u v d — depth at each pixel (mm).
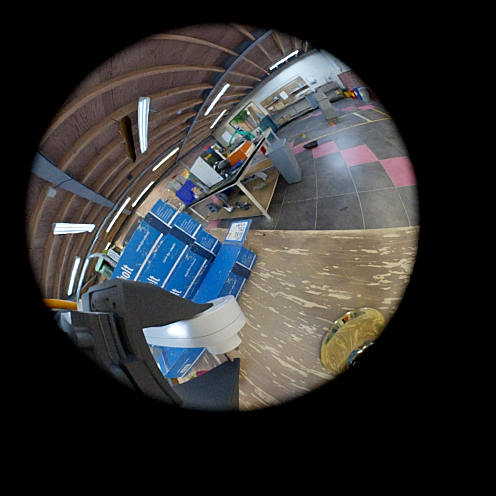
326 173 1032
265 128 3751
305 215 1034
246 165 1151
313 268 165
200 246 315
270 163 2083
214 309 63
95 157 974
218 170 1146
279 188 1683
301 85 1921
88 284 2256
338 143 992
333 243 156
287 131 3231
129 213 4414
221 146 7755
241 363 101
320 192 1002
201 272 310
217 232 577
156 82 763
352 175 677
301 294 150
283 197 1488
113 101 512
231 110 4945
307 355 53
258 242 332
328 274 132
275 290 197
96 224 2030
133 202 4081
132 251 216
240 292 249
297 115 3233
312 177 1216
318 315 98
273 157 1294
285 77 1984
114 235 3881
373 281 50
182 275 279
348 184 703
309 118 2436
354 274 89
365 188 504
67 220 855
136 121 1296
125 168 2161
